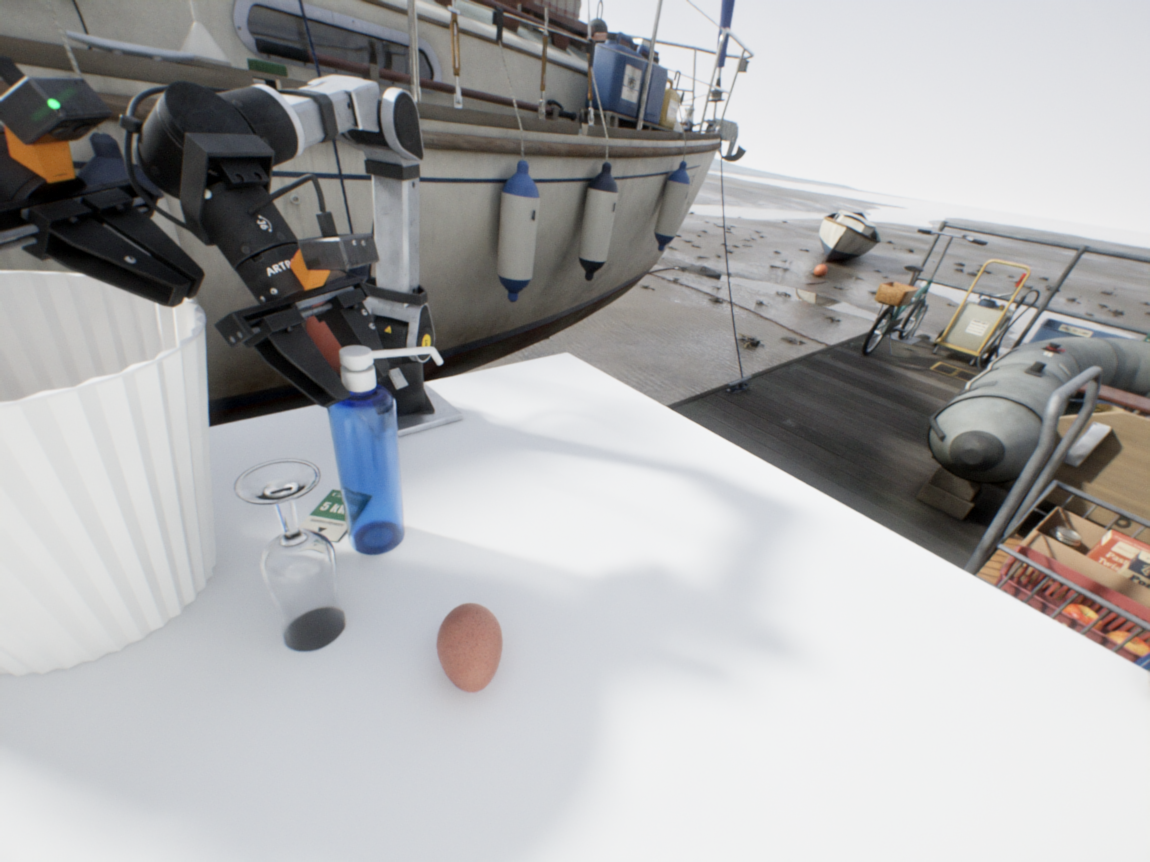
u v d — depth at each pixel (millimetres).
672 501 703
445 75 1896
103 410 309
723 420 2731
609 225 2221
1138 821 414
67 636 376
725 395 3033
